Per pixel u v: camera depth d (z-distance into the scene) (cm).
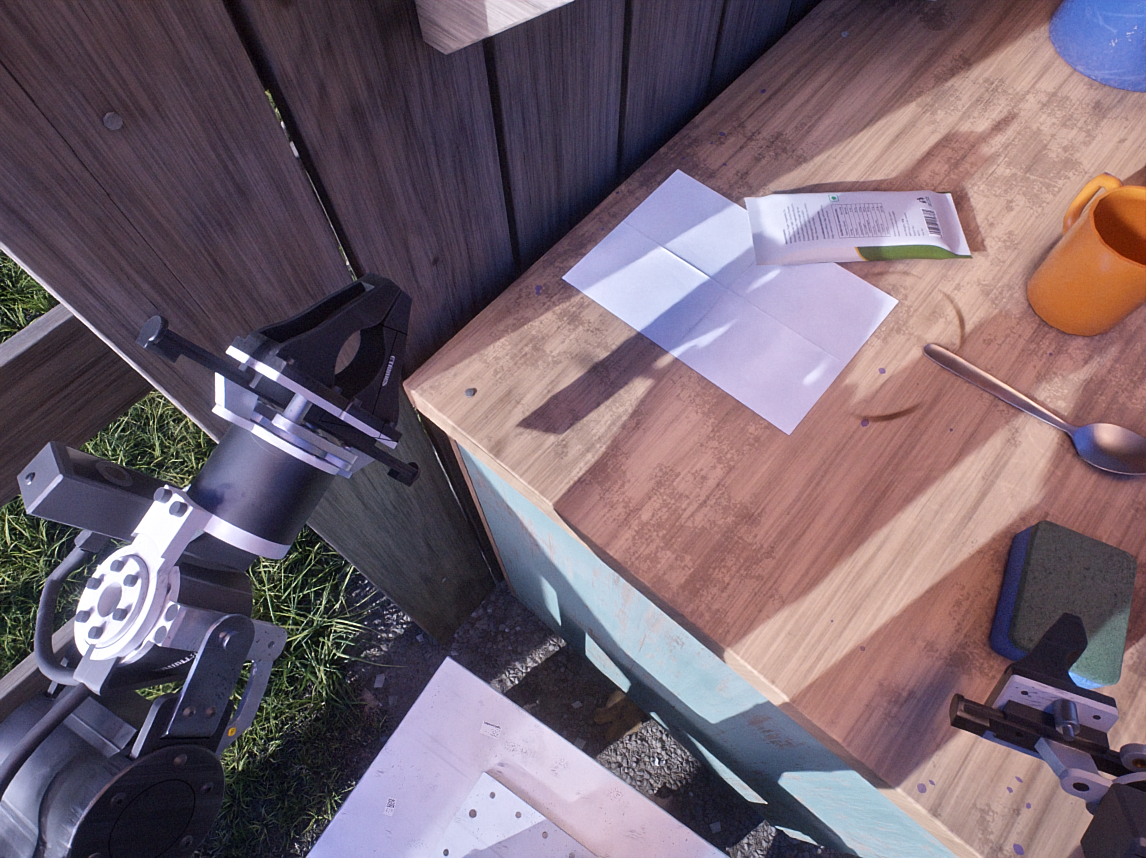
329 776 124.0
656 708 108.9
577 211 68.9
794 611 50.3
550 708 128.4
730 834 119.7
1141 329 60.0
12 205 30.5
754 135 70.1
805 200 63.1
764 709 62.6
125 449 145.3
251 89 35.6
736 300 61.6
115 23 29.4
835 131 70.2
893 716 47.3
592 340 60.1
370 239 48.7
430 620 110.9
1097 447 55.4
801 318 60.8
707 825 120.3
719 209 66.0
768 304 61.4
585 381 58.4
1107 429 55.6
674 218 65.6
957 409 57.0
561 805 79.4
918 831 56.8
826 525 53.0
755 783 95.4
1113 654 45.8
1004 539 52.4
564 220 68.0
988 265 63.1
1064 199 66.2
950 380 58.1
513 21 35.3
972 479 54.4
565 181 63.9
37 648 34.9
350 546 74.1
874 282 62.4
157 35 30.9
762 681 48.6
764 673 48.5
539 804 79.4
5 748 32.9
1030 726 33.5
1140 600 50.4
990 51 74.8
